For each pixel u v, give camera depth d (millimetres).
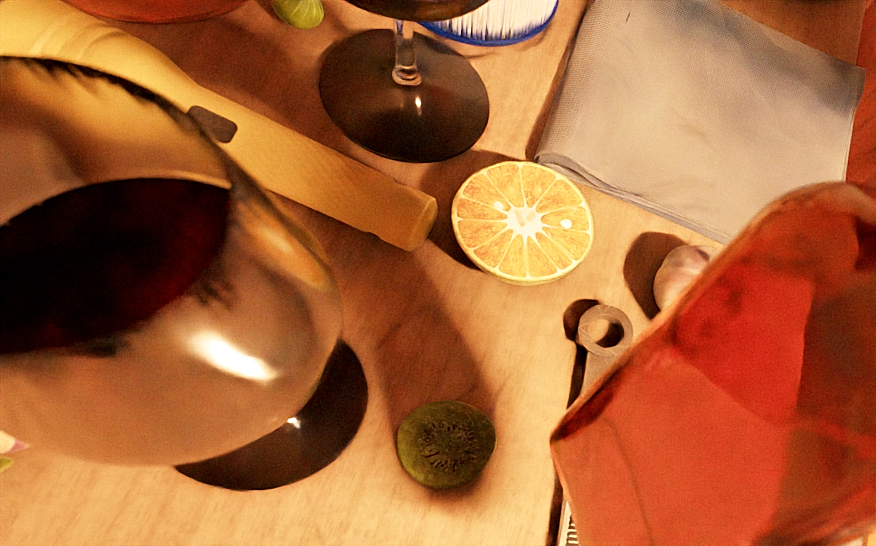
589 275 389
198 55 330
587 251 363
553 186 364
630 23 434
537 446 351
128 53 281
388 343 334
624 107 418
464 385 344
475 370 348
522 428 351
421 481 321
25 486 264
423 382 336
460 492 330
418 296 345
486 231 342
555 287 378
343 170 316
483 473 337
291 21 343
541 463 350
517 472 344
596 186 402
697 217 423
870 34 1093
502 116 391
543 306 372
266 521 294
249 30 344
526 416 353
